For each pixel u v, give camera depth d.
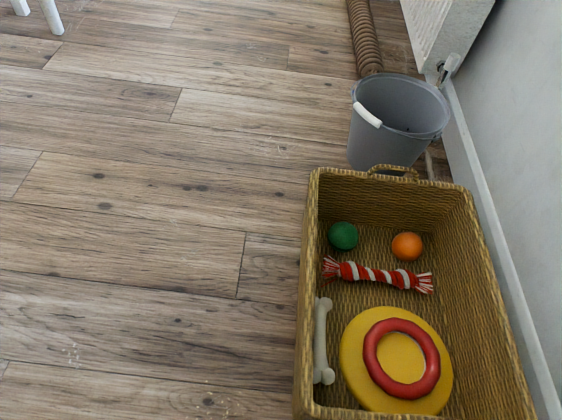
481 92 0.922
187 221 0.825
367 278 0.744
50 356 0.634
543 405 0.588
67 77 1.085
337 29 1.405
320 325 0.679
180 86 1.108
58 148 0.917
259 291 0.743
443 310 0.744
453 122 1.020
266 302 0.730
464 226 0.718
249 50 1.260
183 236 0.802
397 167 0.706
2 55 1.118
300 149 0.995
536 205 0.682
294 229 0.840
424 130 0.936
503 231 0.769
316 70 1.226
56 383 0.610
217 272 0.759
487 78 0.902
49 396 0.598
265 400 0.625
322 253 0.800
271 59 1.240
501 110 0.829
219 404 0.615
